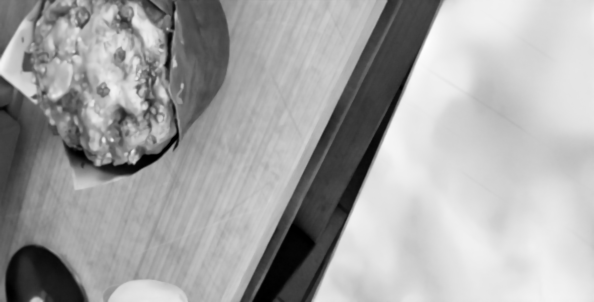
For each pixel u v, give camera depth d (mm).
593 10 337
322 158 893
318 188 1250
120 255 397
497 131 370
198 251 374
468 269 396
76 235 407
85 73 275
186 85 282
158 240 383
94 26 271
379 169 403
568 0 340
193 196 367
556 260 375
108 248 399
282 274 1169
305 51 322
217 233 366
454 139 381
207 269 375
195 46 289
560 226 370
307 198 1263
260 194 350
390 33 1129
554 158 362
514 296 389
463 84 371
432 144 386
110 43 270
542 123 360
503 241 384
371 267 420
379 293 422
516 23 353
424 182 394
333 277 432
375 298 424
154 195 377
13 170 415
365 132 1188
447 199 391
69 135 287
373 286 423
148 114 281
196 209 368
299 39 321
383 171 402
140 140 285
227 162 353
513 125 366
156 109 284
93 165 312
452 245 396
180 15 277
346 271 428
